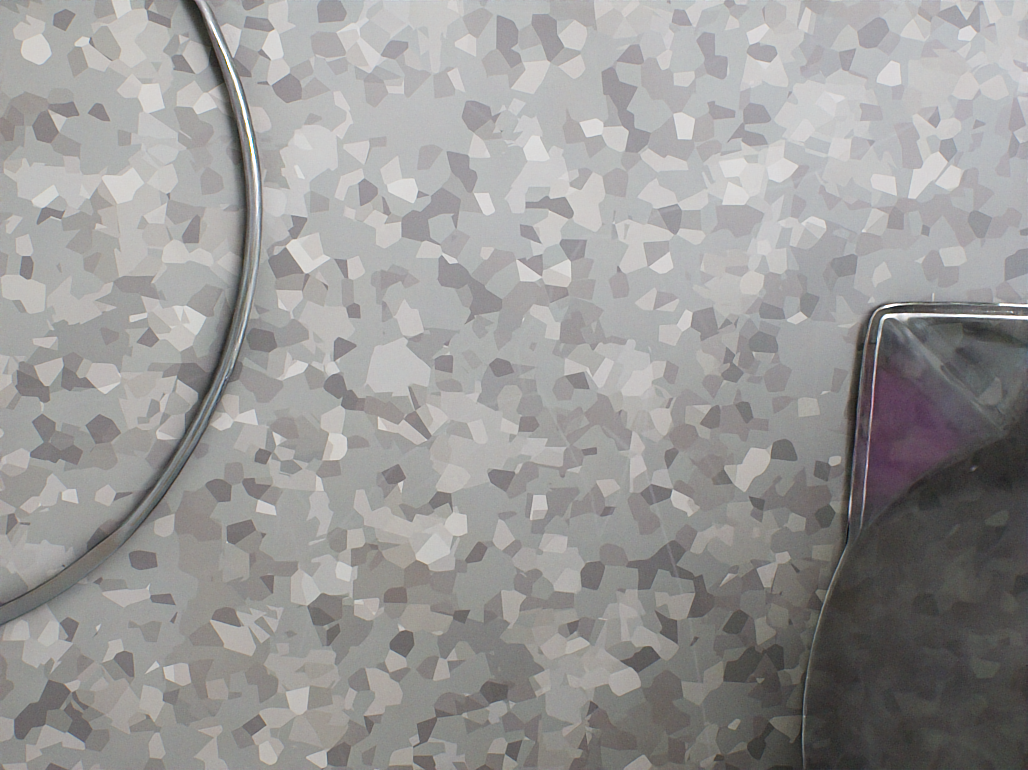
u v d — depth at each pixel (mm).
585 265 135
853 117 136
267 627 136
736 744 144
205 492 134
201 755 137
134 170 129
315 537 136
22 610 133
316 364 133
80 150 128
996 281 140
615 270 135
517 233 134
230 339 131
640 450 138
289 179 131
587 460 138
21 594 133
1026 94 138
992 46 137
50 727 135
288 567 136
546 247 134
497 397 136
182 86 129
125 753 136
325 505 135
